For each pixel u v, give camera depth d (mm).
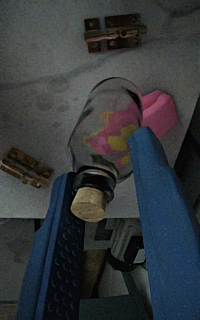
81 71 262
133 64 270
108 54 259
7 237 1521
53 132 291
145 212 70
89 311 943
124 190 362
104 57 259
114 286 1668
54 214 100
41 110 274
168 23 254
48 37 236
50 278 75
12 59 239
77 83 268
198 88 304
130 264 895
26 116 273
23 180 279
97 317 925
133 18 244
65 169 321
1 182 309
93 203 97
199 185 910
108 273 1806
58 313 68
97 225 1071
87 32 230
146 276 1245
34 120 278
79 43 246
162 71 282
